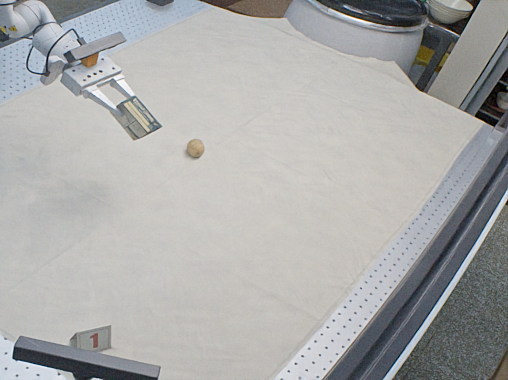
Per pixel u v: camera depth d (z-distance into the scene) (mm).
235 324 1239
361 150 1617
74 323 1224
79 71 1220
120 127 1614
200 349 1199
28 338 793
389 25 1852
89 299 1263
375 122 1708
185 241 1372
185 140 1591
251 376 1165
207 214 1427
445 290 580
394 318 556
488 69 2137
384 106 1767
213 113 1677
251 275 1320
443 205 1500
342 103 1757
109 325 1145
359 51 1940
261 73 1829
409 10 1910
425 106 1789
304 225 1422
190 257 1344
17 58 1811
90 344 1164
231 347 1204
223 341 1212
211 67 1831
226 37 1962
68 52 1143
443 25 2177
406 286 580
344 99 1772
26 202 1425
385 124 1706
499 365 1266
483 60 2125
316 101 1752
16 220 1389
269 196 1477
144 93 1720
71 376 1152
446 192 1533
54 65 1204
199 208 1438
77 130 1598
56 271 1304
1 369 1155
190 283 1299
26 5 1245
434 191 1532
